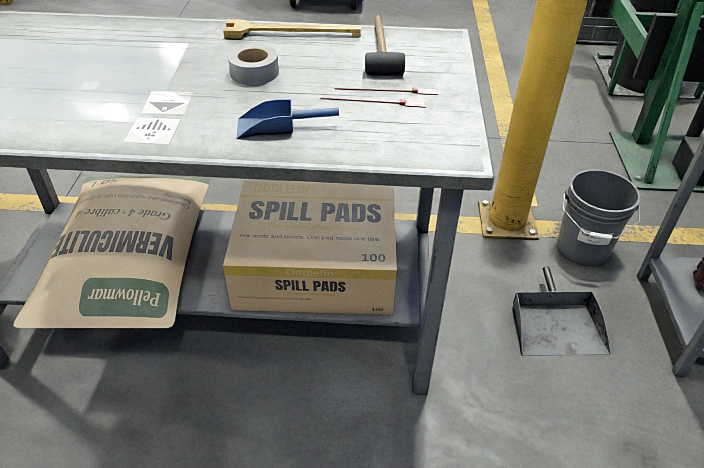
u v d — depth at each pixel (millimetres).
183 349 2041
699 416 1888
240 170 1303
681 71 2538
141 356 2018
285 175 1305
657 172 2773
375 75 1578
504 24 3907
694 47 2685
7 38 1697
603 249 2286
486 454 1787
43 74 1555
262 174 1306
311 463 1759
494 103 3205
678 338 2106
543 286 2272
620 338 2102
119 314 1756
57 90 1499
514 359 2032
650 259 2221
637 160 2838
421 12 4020
